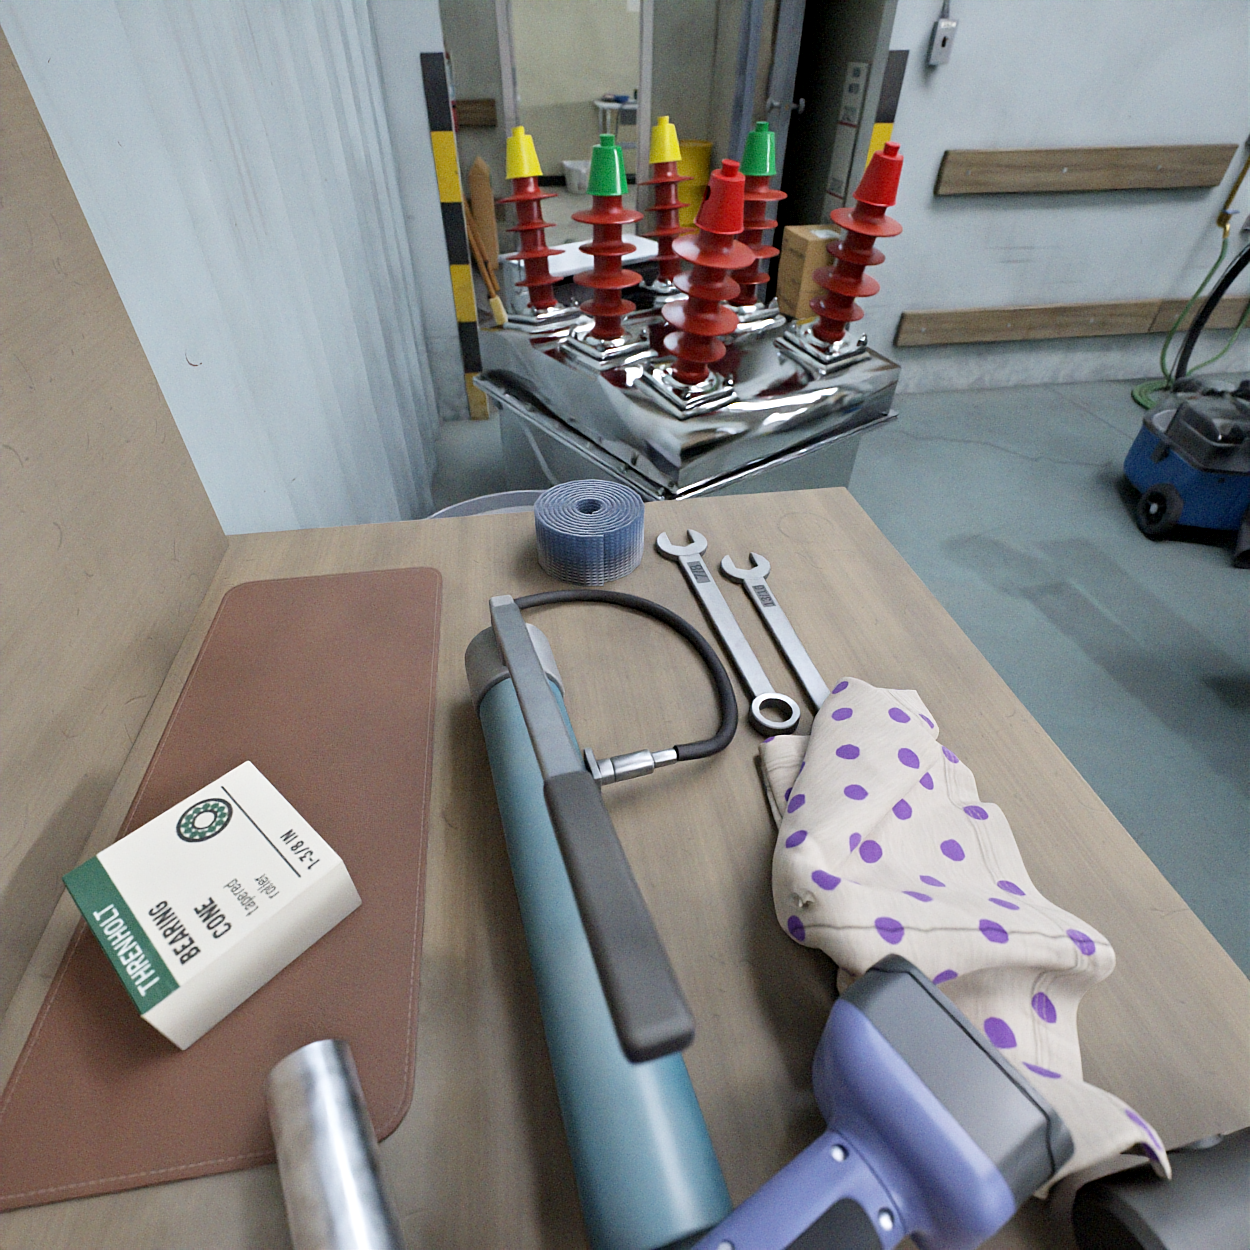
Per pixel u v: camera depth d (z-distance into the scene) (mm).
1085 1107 261
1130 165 2651
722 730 453
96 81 581
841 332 1535
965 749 468
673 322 1257
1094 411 3020
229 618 570
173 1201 287
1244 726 1649
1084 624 1935
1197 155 2663
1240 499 2106
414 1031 334
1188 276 3016
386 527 680
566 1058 286
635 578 615
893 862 379
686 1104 272
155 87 670
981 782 447
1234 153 2678
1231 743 1610
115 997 346
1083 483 2539
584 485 638
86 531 443
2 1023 339
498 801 397
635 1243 237
